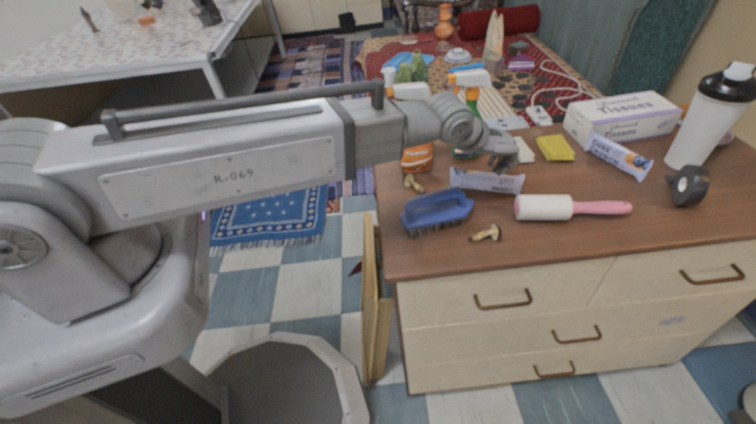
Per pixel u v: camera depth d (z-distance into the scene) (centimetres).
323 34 405.2
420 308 76.0
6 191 30.9
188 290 44.5
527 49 208.7
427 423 113.9
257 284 159.9
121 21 244.5
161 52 186.8
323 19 391.4
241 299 154.9
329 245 173.0
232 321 147.4
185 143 38.0
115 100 267.8
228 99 40.4
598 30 184.4
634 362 109.8
